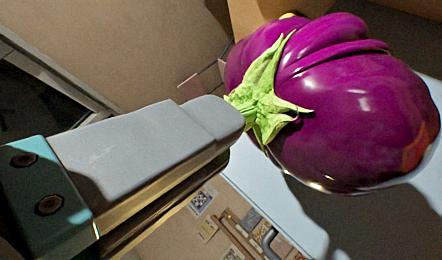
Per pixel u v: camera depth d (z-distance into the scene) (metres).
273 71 0.109
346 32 0.105
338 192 0.109
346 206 0.217
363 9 0.310
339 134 0.090
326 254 0.205
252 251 2.205
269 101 0.110
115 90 1.278
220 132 0.084
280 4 0.436
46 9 0.840
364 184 0.096
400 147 0.084
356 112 0.086
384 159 0.086
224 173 0.258
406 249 0.195
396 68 0.091
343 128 0.089
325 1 0.362
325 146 0.095
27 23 0.826
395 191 0.213
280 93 0.108
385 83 0.086
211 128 0.084
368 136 0.085
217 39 1.685
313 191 0.229
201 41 1.568
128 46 1.173
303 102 0.098
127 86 1.324
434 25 0.276
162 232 2.488
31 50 0.850
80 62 1.040
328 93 0.092
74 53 0.998
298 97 0.100
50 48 0.921
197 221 2.450
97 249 0.062
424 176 0.213
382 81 0.086
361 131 0.086
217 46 1.736
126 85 1.315
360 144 0.087
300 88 0.099
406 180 0.093
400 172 0.088
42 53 0.883
